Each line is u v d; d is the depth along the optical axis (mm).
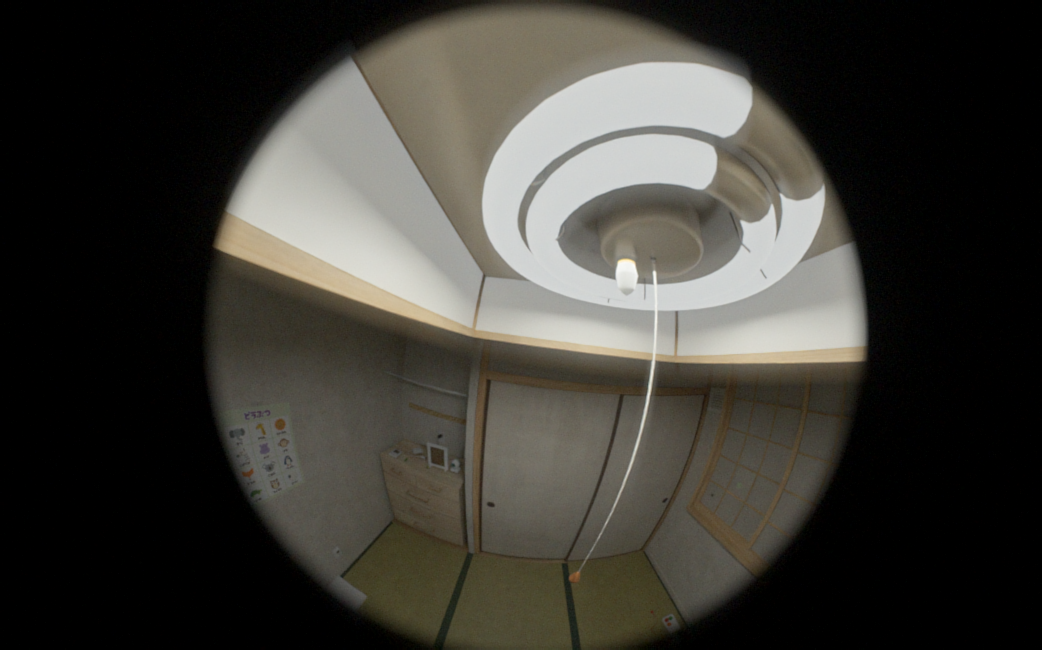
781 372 402
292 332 395
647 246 141
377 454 984
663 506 902
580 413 1046
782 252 53
